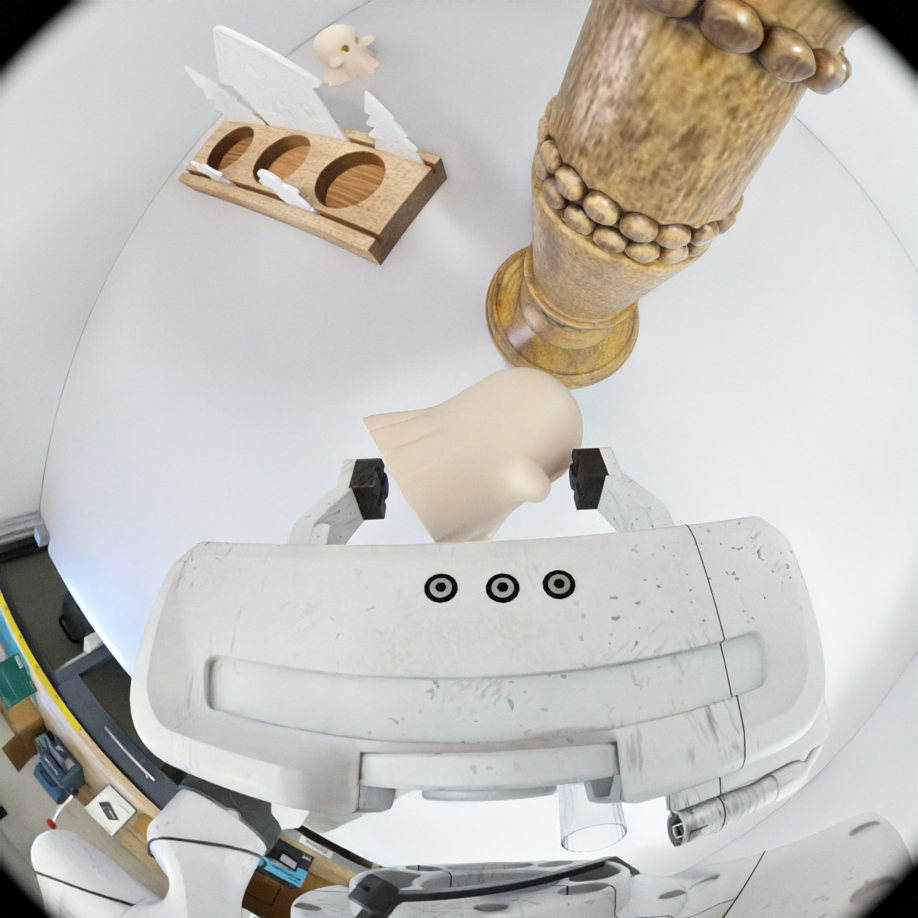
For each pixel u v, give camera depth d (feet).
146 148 0.803
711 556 0.307
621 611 0.284
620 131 0.185
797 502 0.915
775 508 0.929
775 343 0.872
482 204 0.935
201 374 1.093
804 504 0.911
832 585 0.916
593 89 0.166
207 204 1.025
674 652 0.253
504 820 1.180
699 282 0.887
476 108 0.887
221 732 0.207
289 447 1.079
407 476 0.435
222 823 0.672
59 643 3.148
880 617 0.882
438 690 0.260
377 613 0.300
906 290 0.697
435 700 0.254
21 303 0.718
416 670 0.265
